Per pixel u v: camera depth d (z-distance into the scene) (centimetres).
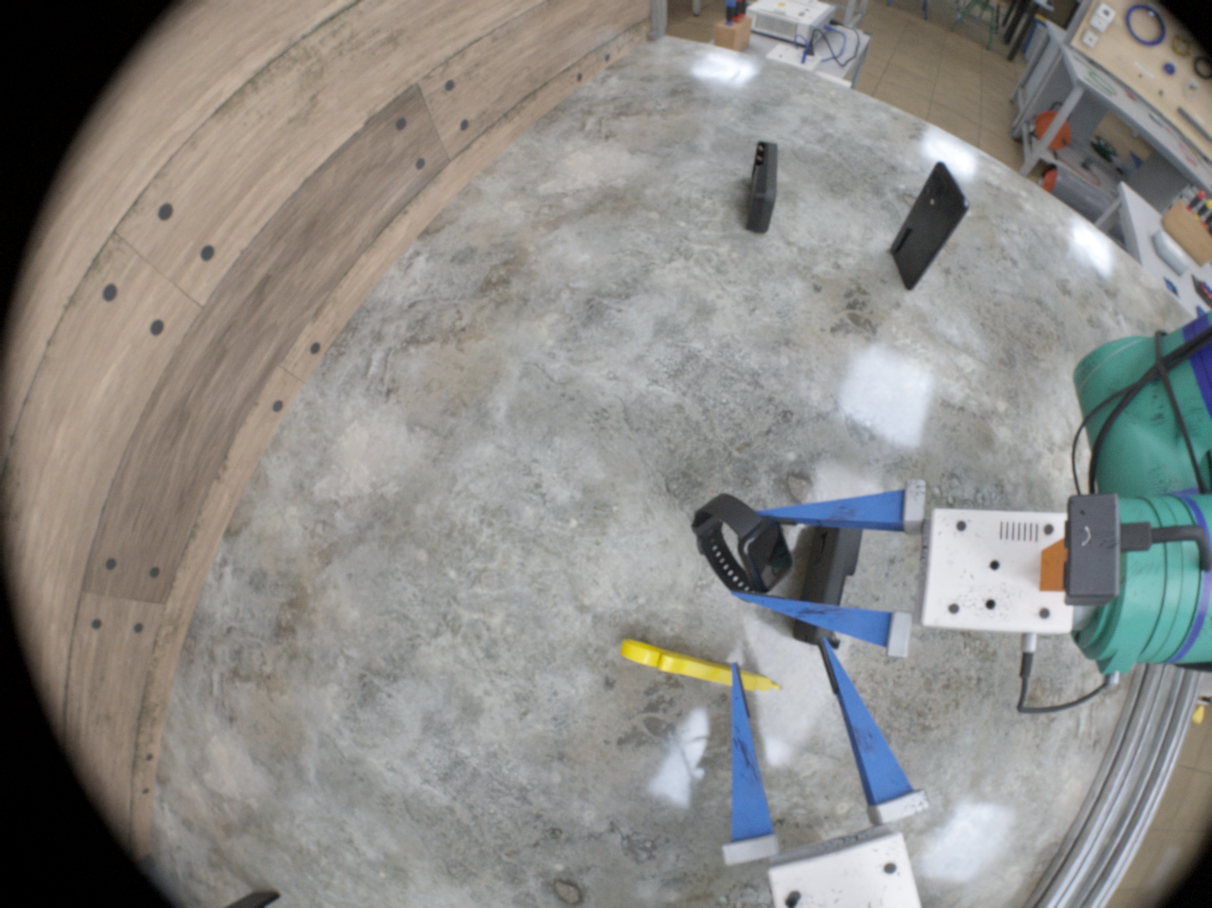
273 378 44.1
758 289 52.3
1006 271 54.7
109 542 26.1
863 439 47.1
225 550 42.9
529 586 42.9
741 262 53.5
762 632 41.7
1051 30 138.6
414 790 36.3
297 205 36.0
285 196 34.0
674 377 49.0
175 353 29.7
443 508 45.0
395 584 42.6
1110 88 113.9
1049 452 46.8
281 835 32.4
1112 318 53.4
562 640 41.5
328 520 44.4
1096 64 119.4
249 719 36.9
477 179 58.6
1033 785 35.2
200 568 40.6
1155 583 14.6
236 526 43.8
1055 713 37.7
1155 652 14.7
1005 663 39.9
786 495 45.5
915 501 25.4
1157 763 31.7
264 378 42.7
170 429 31.9
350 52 29.5
